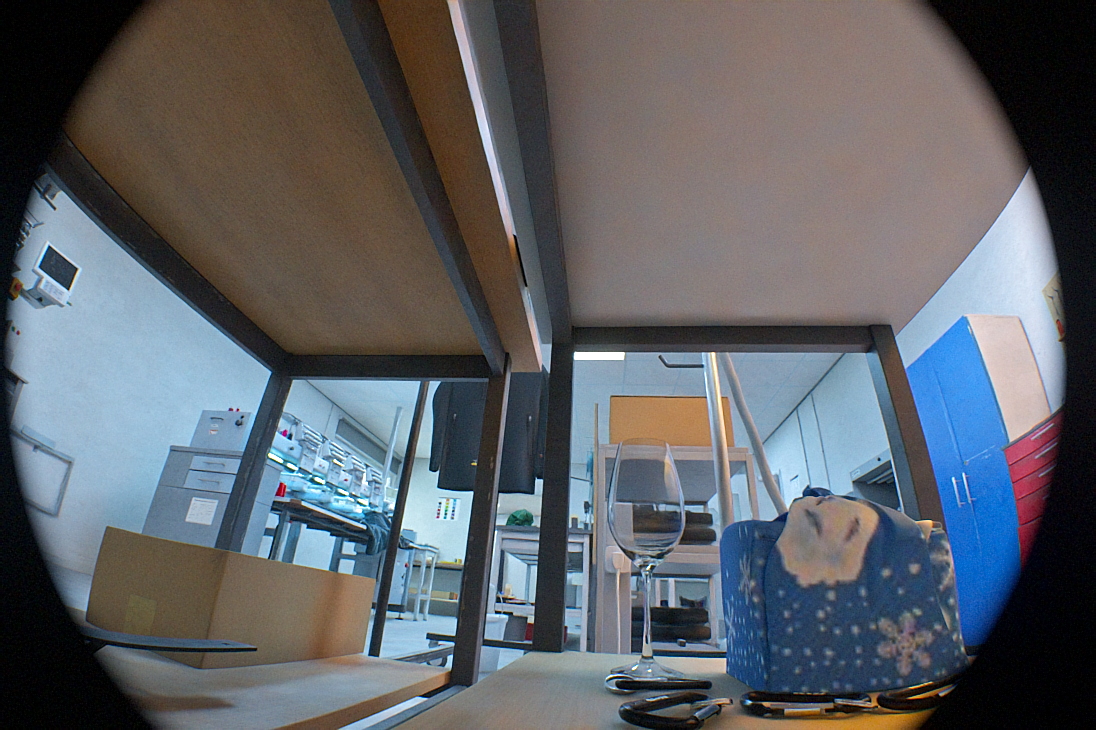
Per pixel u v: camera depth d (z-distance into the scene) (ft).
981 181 1.532
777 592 1.063
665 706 0.806
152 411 12.227
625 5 1.211
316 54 1.509
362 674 1.965
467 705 0.799
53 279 6.357
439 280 2.633
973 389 7.200
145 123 1.744
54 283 6.363
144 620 1.547
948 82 1.231
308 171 1.986
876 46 1.197
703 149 1.610
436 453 6.913
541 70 1.344
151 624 1.538
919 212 1.726
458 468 6.780
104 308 10.697
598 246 2.098
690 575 6.976
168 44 1.435
